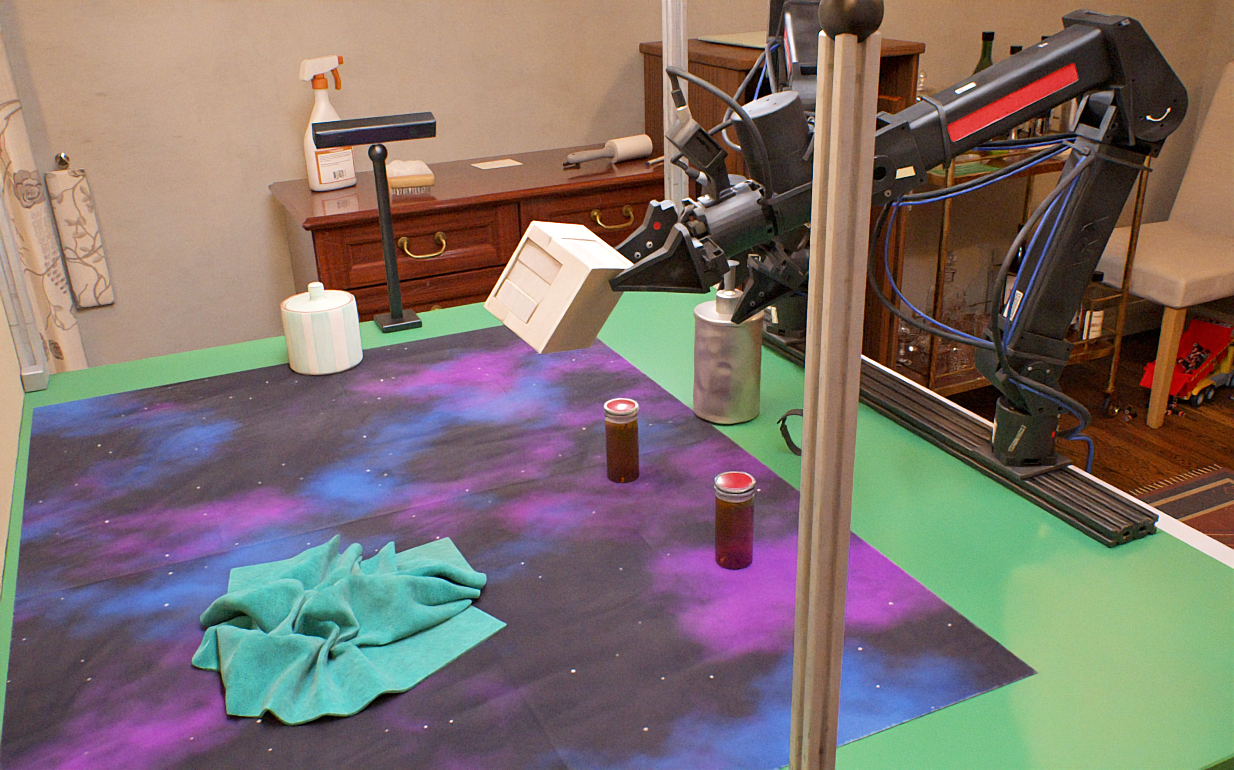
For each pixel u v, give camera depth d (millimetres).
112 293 2373
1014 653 870
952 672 849
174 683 866
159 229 2390
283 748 793
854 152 487
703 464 1187
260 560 1032
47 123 2225
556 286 927
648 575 988
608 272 943
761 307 1206
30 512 1133
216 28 2299
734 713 813
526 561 1016
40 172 2251
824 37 472
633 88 2761
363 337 1596
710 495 1122
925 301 3452
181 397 1406
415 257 2191
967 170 2794
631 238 1010
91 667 888
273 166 2448
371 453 1237
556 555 1024
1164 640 880
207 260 2457
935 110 950
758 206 957
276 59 2372
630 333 1577
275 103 2403
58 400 1411
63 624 945
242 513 1118
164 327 2468
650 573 991
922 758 765
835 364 521
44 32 2167
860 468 1169
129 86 2266
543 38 2614
